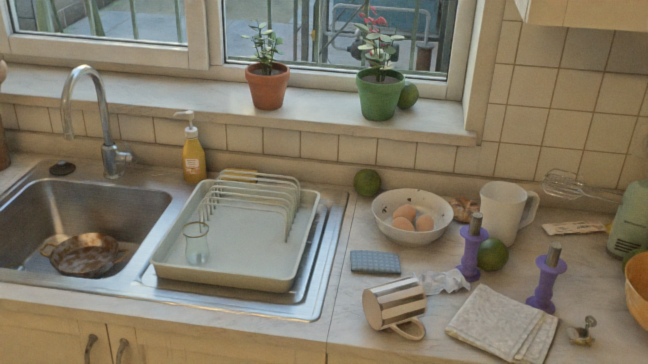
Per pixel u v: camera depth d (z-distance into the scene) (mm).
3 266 1530
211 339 1233
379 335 1178
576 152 1527
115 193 1631
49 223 1689
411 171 1613
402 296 1163
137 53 1773
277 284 1259
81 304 1228
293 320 1205
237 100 1673
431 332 1189
